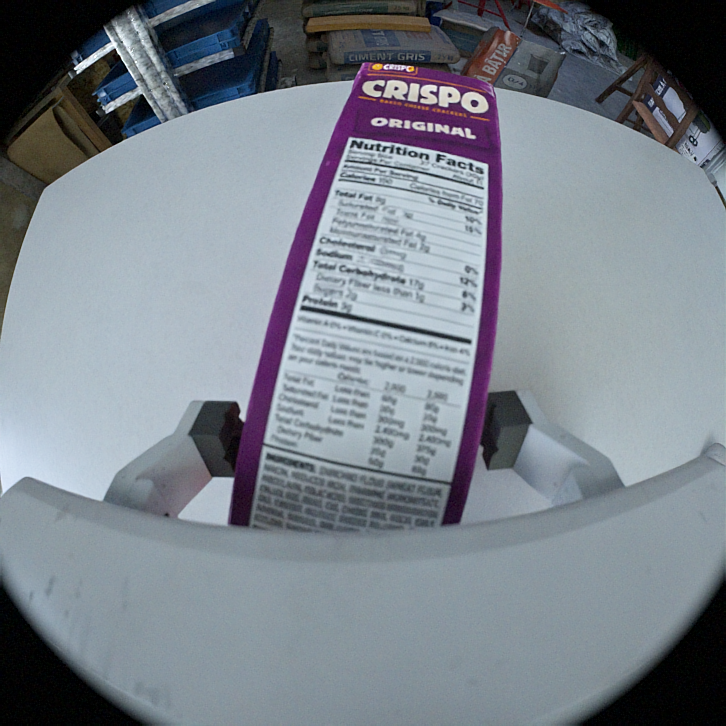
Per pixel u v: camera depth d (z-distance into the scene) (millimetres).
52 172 819
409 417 83
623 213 270
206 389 248
